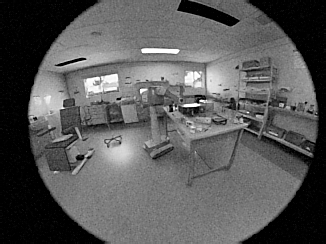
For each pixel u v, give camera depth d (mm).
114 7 685
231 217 555
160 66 3514
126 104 3149
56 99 2121
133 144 1977
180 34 1618
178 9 886
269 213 462
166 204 773
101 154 1574
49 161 806
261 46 1491
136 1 677
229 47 2052
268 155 1238
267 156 1223
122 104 3108
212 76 3723
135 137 2304
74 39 1017
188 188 956
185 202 786
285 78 1233
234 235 399
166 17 1069
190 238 445
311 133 874
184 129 845
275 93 1513
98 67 2841
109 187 918
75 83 2725
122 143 2015
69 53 1371
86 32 981
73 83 2693
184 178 1108
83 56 1758
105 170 1192
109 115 3504
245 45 1761
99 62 2504
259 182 830
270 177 840
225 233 435
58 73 2087
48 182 702
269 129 1518
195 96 4143
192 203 768
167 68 3614
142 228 524
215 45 2052
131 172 1208
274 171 903
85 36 1071
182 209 713
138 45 1968
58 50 1080
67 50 1231
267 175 885
